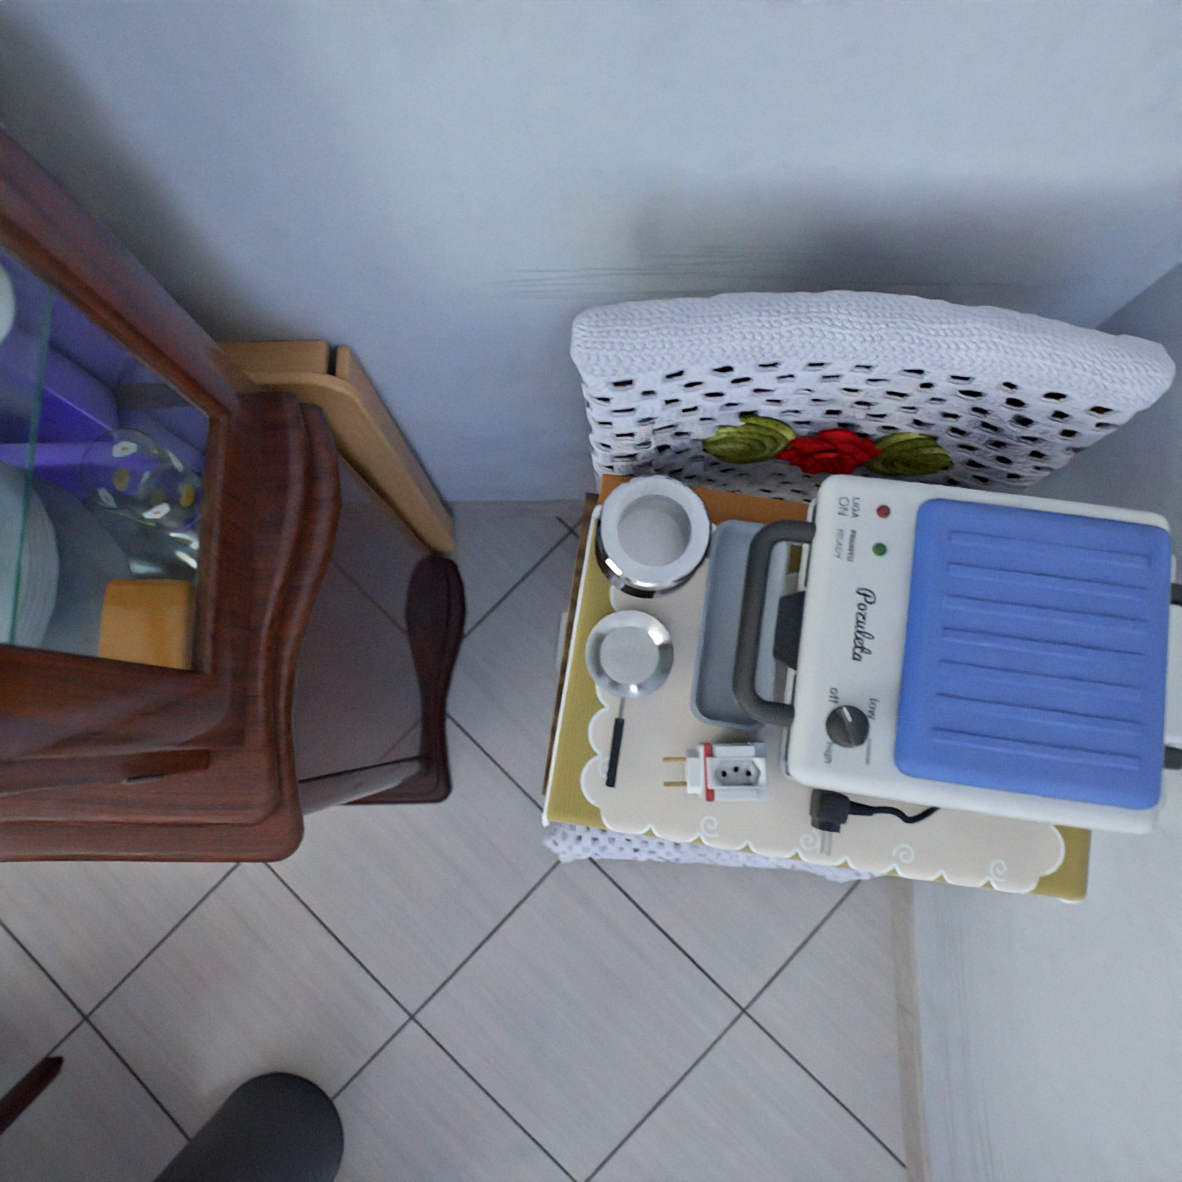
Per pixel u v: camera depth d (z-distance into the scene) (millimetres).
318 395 885
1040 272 767
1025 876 669
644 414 672
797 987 1471
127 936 1472
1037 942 1012
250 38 486
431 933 1481
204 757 713
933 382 640
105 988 1456
